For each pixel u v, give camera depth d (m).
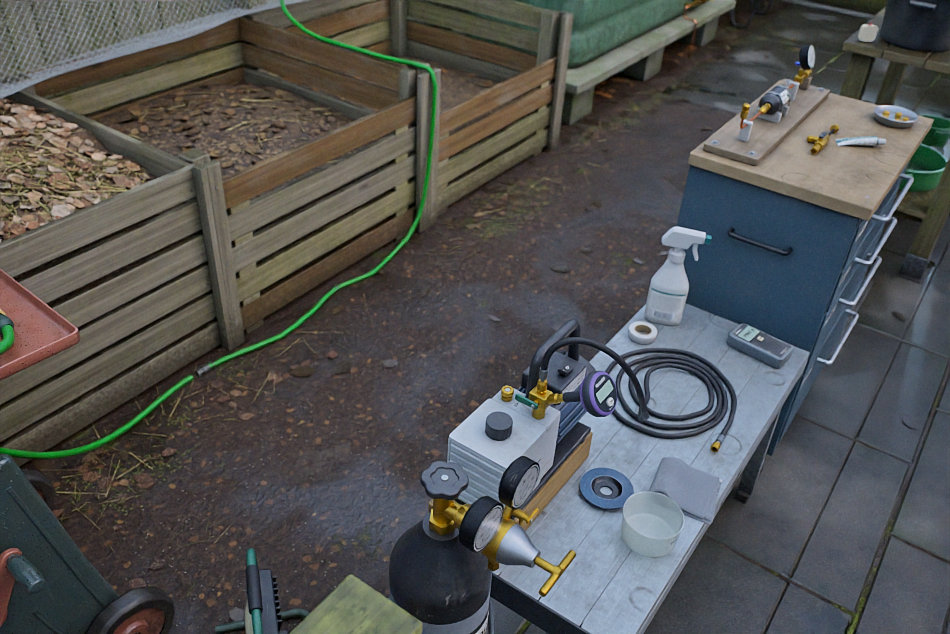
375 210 2.981
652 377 1.810
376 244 3.066
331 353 2.602
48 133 2.306
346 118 3.197
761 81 4.864
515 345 2.690
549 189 3.599
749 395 1.778
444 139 3.176
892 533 2.135
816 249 1.858
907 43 2.849
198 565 1.944
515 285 2.975
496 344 2.689
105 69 2.938
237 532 2.027
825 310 1.914
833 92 4.776
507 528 0.983
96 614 1.640
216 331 2.550
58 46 2.953
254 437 2.292
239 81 3.457
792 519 2.153
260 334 2.662
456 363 2.600
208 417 2.346
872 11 6.140
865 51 2.865
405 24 4.108
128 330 2.264
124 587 1.886
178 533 2.011
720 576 1.995
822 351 2.221
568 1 3.926
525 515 1.334
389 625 0.765
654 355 1.856
